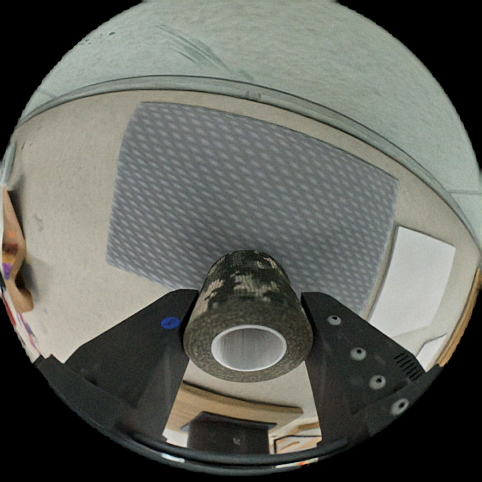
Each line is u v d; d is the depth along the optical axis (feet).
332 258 0.370
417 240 0.366
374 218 0.359
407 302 0.390
